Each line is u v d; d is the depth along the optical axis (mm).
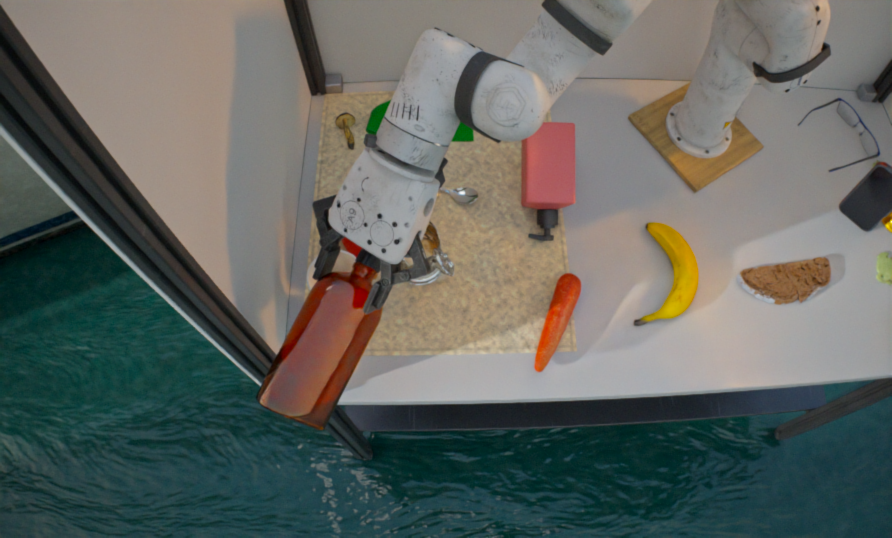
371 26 1026
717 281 958
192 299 542
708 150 1040
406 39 1056
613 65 1108
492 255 986
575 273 973
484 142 1079
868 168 1043
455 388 902
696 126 1005
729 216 1007
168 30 529
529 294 956
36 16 333
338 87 1126
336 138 1094
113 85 437
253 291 792
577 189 1038
